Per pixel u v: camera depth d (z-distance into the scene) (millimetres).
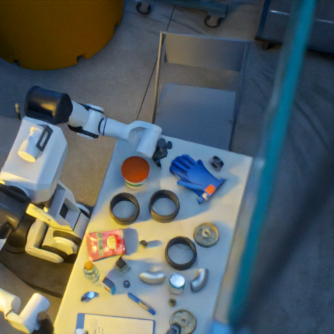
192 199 2774
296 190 3503
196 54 3145
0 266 3538
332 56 3814
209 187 2744
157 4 4129
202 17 4044
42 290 3353
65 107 2352
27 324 2086
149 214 2771
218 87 3825
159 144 2470
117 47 4032
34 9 3483
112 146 3753
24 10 3494
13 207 2181
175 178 2824
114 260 2707
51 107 2322
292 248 162
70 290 2678
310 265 3328
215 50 3094
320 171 124
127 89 3898
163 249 2700
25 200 2233
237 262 365
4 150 2259
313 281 3293
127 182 2784
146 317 2593
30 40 3746
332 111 3668
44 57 3895
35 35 3696
